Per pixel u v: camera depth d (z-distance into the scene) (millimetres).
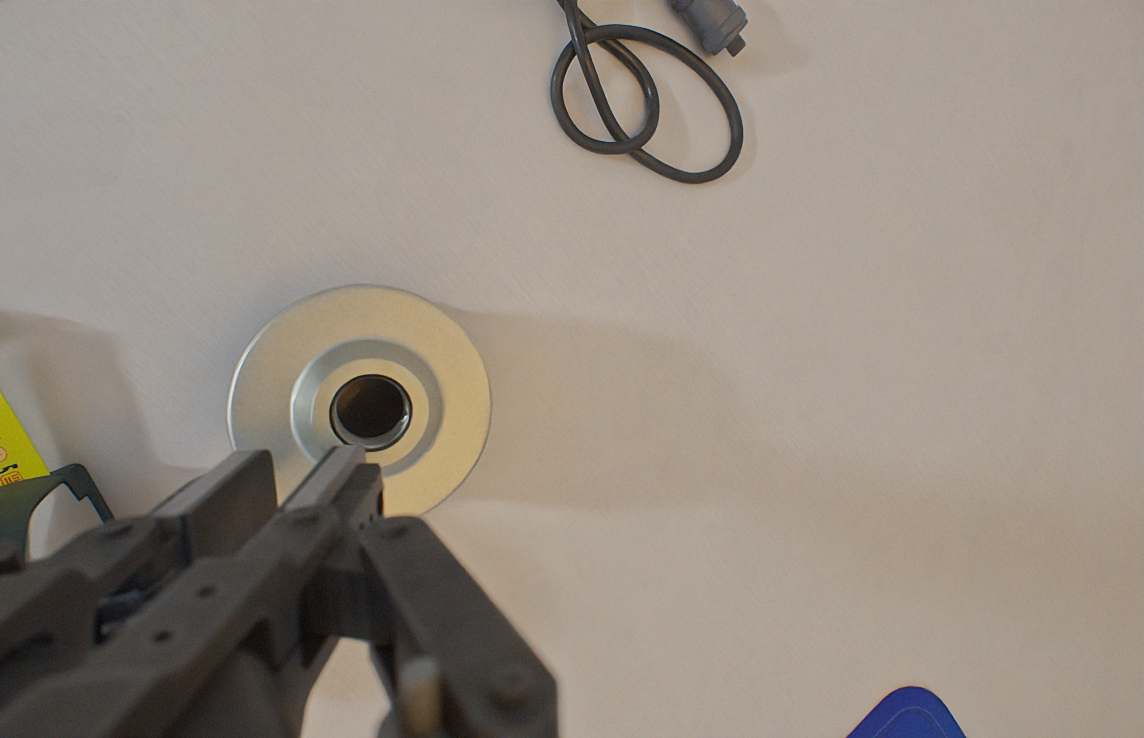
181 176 237
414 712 83
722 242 304
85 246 229
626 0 286
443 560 109
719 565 307
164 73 235
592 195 284
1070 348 368
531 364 277
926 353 340
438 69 263
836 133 321
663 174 287
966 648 350
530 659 86
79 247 229
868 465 331
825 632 325
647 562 296
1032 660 363
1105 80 368
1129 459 381
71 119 228
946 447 345
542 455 279
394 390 260
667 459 298
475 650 88
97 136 230
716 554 306
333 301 198
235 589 95
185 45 237
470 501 270
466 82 266
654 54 291
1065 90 361
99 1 230
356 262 255
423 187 262
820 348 322
